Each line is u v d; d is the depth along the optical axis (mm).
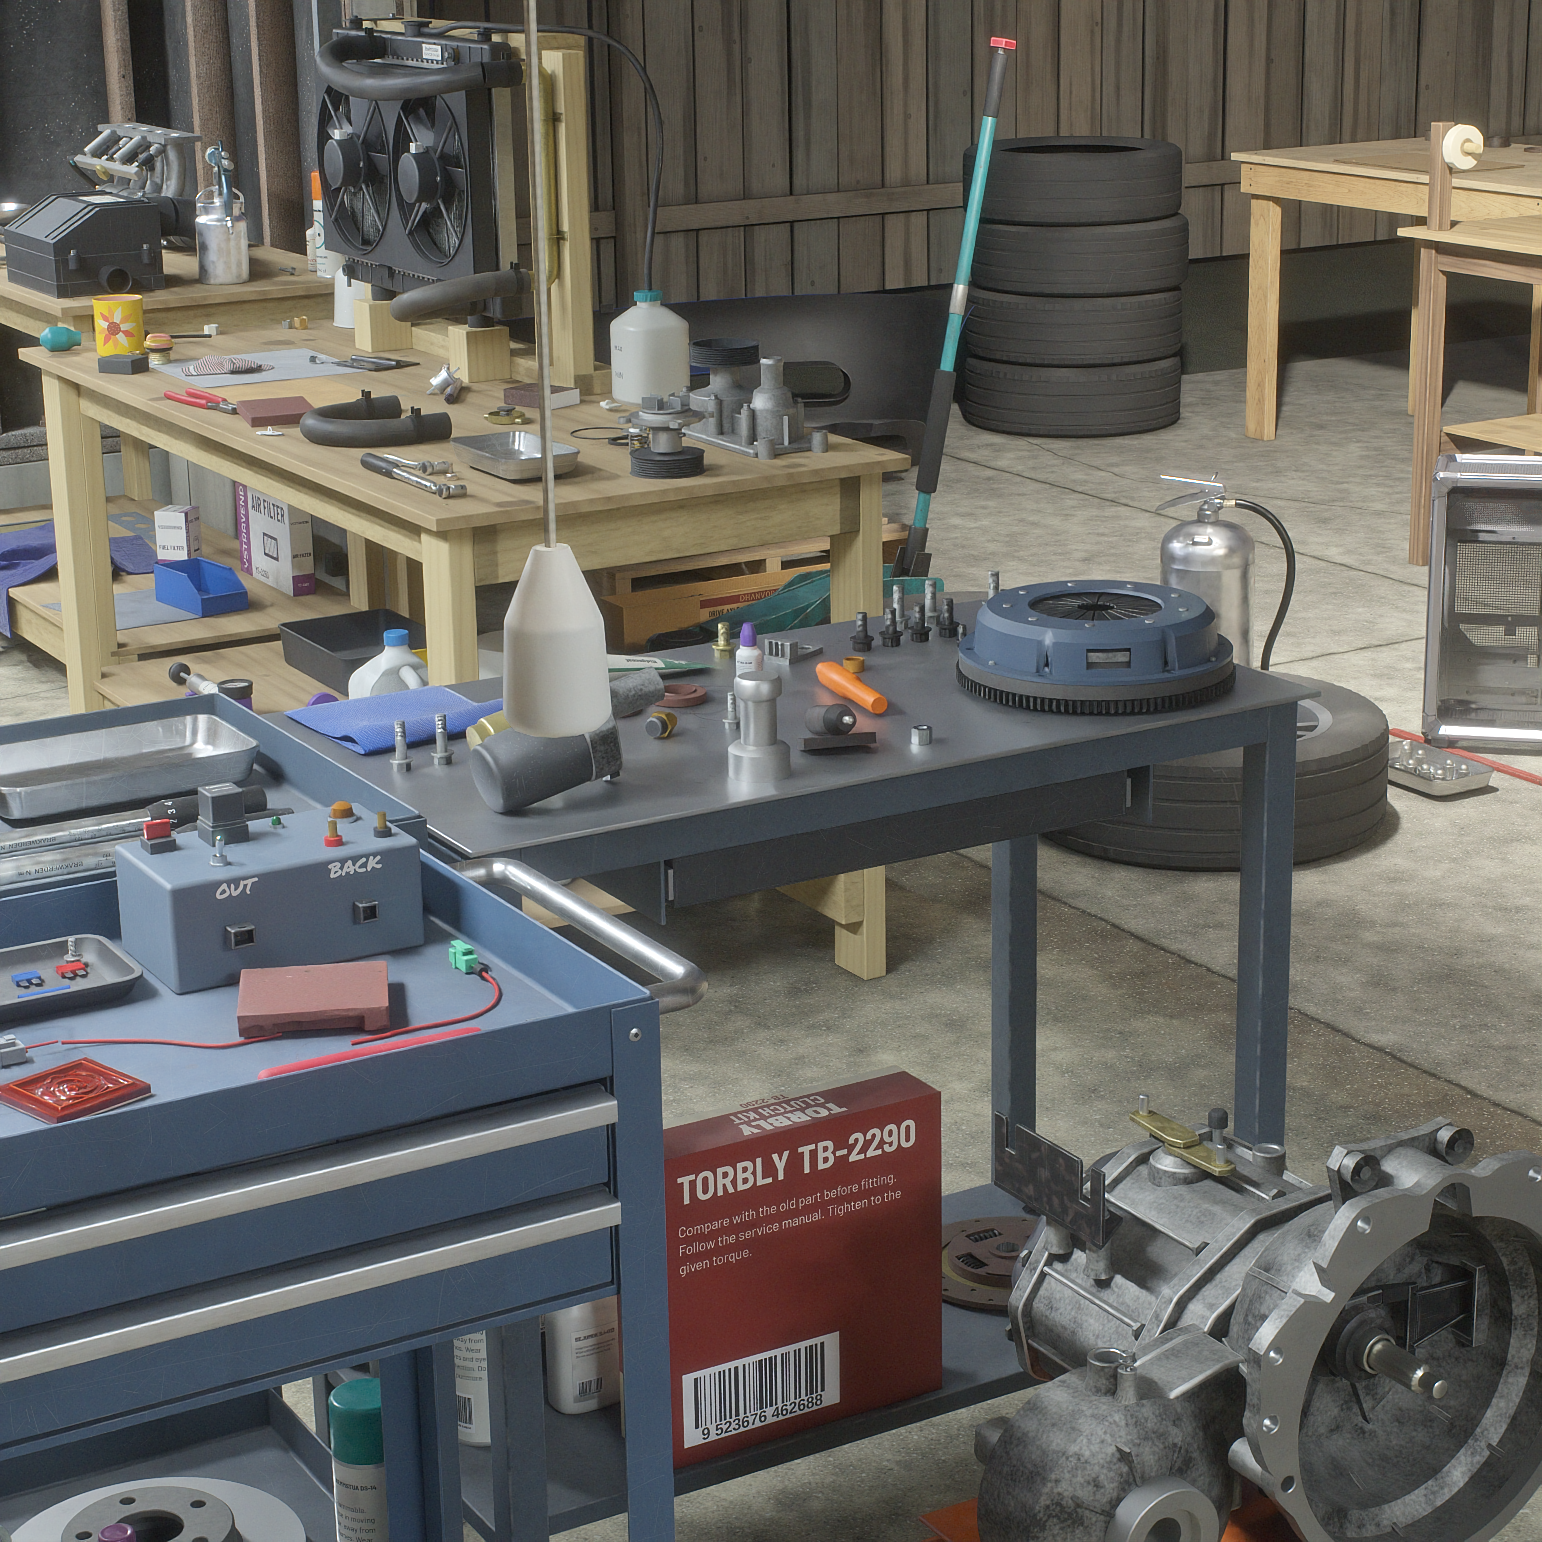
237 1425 3121
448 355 5436
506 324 8506
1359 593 7077
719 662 3158
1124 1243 2559
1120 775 2952
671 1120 2916
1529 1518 3194
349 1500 2723
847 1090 2978
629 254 11175
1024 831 2910
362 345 5554
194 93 7472
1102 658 2945
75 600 5688
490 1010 2254
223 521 7773
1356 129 12892
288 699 5589
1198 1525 2353
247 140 7469
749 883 2766
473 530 4220
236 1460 3074
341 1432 2707
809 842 2789
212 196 7538
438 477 4421
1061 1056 4425
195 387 5201
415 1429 2658
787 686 3064
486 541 4232
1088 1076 4352
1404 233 7135
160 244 5899
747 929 4965
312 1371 2075
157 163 6568
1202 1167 2563
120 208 5844
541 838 2610
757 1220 2898
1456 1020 4532
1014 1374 3091
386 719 2953
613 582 6858
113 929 2408
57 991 2250
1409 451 8681
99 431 5842
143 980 2326
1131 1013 4581
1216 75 12475
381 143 5421
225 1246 2018
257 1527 2909
